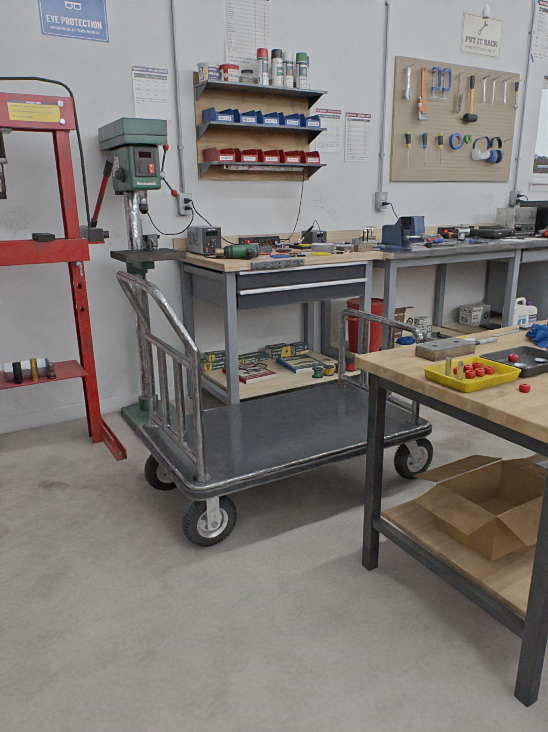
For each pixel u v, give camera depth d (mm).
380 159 3778
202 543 1946
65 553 1954
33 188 2756
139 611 1675
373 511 1776
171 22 2889
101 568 1872
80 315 2626
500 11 3990
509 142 4332
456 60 3898
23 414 2998
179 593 1749
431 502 1610
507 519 1492
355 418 2354
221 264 2650
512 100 4236
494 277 4520
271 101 3262
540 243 3686
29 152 2708
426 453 2420
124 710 1351
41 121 2325
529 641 1306
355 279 3068
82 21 2682
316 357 3582
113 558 1923
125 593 1752
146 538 2034
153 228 3109
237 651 1522
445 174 4078
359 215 3805
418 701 1365
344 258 2967
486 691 1390
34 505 2263
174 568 1867
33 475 2510
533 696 1345
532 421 1165
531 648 1304
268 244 3301
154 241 2712
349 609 1672
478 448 2723
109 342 3143
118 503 2270
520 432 1194
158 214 3103
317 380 3143
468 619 1627
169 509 2222
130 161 2527
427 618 1633
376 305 3520
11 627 1618
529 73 4289
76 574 1843
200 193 3196
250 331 3595
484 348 1721
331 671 1455
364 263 3069
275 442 2132
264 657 1501
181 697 1384
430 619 1629
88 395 2742
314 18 3284
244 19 3074
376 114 3672
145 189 2598
